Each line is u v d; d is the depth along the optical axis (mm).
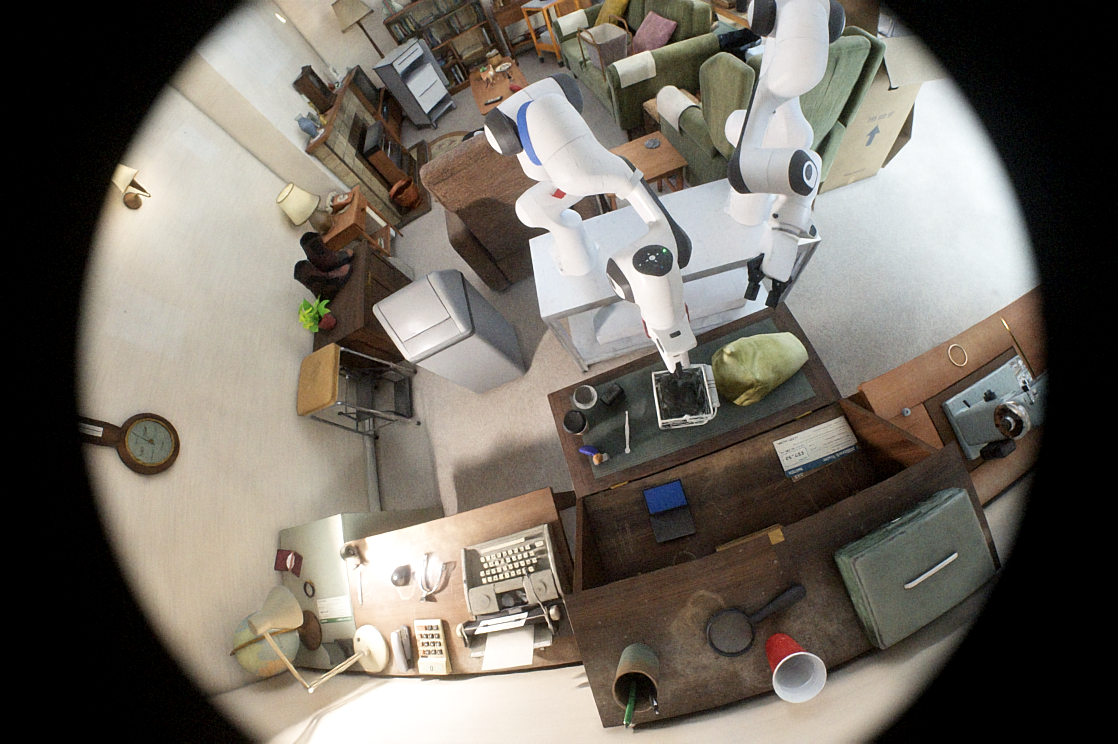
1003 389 571
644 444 880
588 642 517
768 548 486
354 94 2568
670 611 498
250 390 1385
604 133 2450
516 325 2058
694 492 802
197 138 1288
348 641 965
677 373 712
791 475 738
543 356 1926
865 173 1611
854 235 1582
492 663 694
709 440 832
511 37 3327
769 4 454
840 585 427
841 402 746
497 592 812
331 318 1754
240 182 1590
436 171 1211
